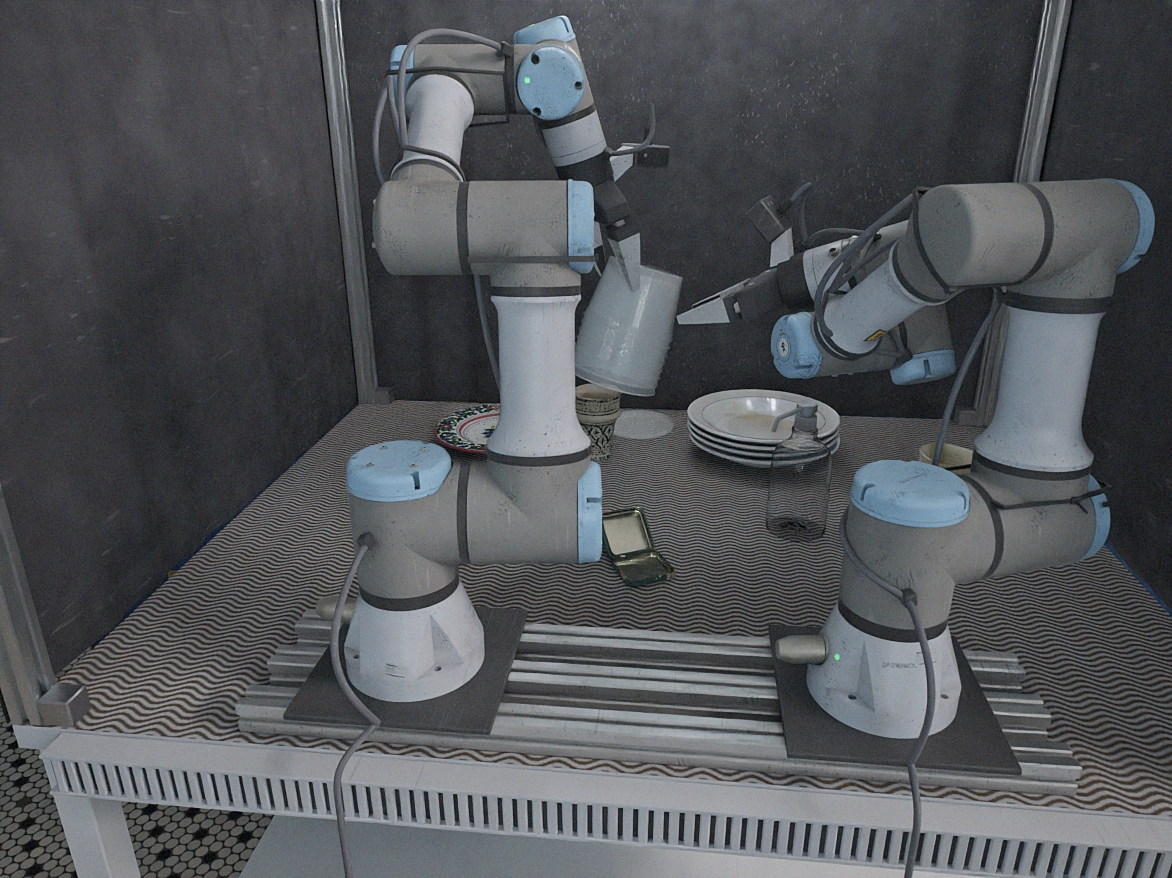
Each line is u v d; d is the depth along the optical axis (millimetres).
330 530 1111
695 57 1332
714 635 840
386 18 1361
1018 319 669
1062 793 682
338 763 670
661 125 1373
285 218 1273
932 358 821
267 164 1206
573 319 702
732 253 1438
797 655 727
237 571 1014
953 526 651
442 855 1202
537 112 806
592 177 918
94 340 860
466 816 705
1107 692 804
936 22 1278
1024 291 654
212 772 718
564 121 888
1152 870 652
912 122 1331
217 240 1092
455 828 710
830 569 1016
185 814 1565
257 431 1209
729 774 707
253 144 1172
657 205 1419
